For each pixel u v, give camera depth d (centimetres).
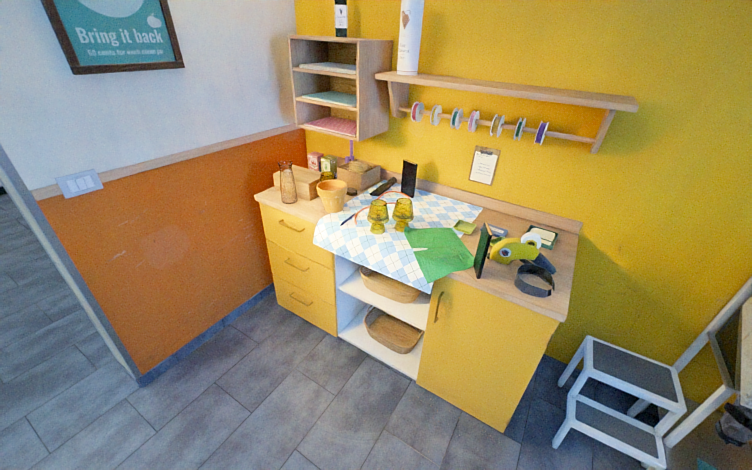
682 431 128.3
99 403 159.7
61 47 103.4
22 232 280.9
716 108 106.9
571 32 117.8
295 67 156.4
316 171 171.1
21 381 167.4
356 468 140.9
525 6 121.5
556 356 184.1
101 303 138.1
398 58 142.3
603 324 160.8
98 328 154.8
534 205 152.7
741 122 105.3
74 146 114.4
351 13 158.4
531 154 143.4
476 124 143.1
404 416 161.0
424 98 157.9
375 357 188.3
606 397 174.5
